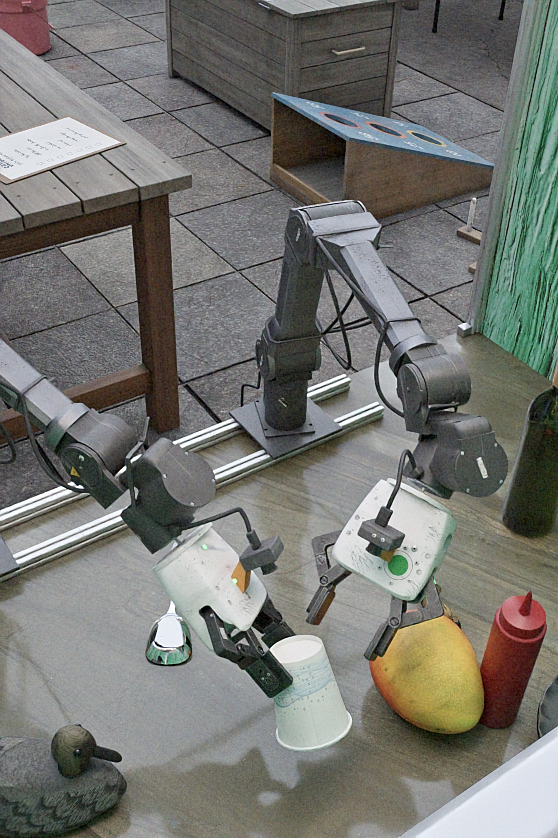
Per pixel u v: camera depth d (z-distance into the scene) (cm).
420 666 101.0
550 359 157.3
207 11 420.3
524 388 157.2
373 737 105.7
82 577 122.8
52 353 284.3
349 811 98.8
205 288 315.6
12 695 108.6
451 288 320.8
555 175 142.8
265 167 391.0
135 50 501.4
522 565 126.5
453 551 128.1
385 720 107.5
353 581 123.5
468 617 119.4
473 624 118.5
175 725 106.2
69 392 235.6
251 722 106.8
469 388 94.2
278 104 361.6
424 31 540.9
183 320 300.2
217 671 112.0
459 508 134.6
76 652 113.6
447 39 531.3
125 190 201.9
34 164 209.7
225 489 136.4
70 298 308.5
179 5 439.8
